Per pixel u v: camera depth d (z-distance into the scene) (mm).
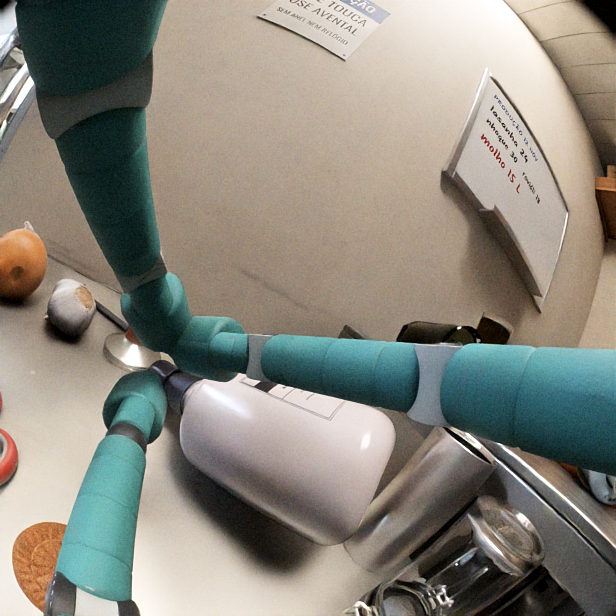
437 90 392
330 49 321
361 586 106
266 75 325
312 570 110
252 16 261
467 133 427
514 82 408
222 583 82
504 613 419
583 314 919
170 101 304
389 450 103
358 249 473
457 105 413
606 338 813
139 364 199
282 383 70
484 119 428
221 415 119
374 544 122
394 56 346
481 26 310
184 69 285
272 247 434
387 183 444
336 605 89
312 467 95
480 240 542
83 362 165
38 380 118
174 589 67
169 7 202
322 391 60
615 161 540
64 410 117
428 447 129
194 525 107
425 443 135
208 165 363
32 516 53
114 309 275
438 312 569
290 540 127
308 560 116
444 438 122
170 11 209
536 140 479
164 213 370
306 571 108
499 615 431
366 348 53
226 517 123
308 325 495
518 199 527
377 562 118
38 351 137
